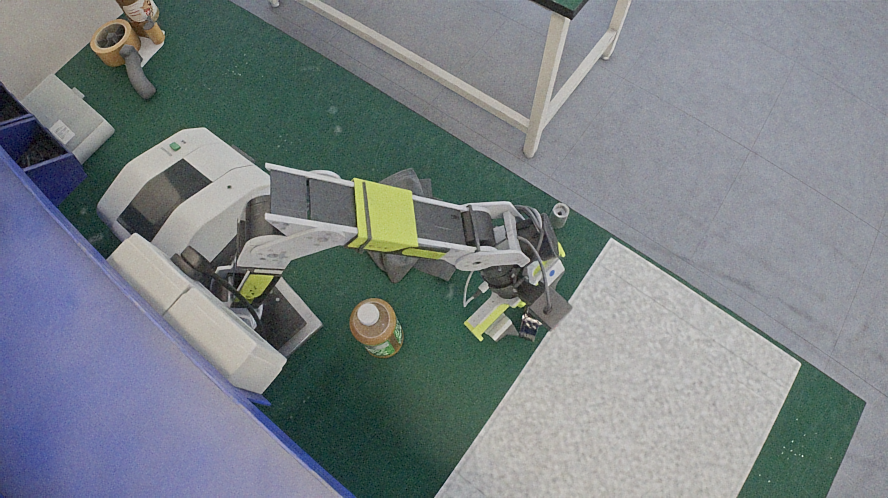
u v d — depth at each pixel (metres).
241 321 0.486
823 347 1.580
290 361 0.861
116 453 0.360
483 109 2.004
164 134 1.059
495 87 2.042
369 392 0.835
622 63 2.059
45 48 1.318
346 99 1.067
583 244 0.916
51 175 0.781
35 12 1.238
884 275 1.658
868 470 1.420
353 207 0.531
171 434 0.365
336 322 0.883
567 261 0.905
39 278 0.419
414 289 0.899
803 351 1.580
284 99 1.076
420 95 2.045
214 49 1.144
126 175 0.826
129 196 0.815
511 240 0.645
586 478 0.764
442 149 1.008
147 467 0.356
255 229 0.517
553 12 1.281
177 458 0.358
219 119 1.065
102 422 0.370
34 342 0.397
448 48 2.132
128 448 0.362
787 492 0.737
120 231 0.800
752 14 2.142
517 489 0.764
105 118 1.087
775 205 1.784
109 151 1.051
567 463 0.774
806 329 1.606
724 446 0.768
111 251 0.959
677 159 1.875
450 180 0.980
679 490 0.748
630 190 1.836
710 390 0.803
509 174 0.978
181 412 0.371
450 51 2.125
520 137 1.945
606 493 0.754
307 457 0.363
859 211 1.757
